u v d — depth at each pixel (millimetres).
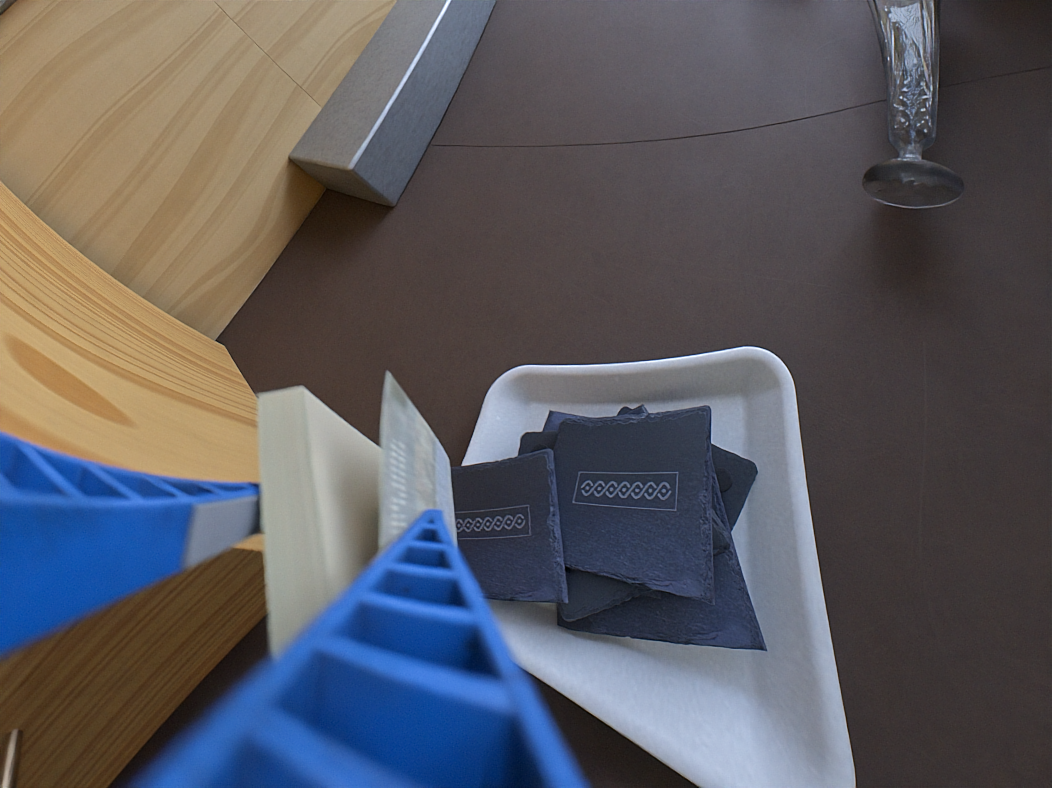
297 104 668
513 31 599
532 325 233
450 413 206
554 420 140
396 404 74
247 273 541
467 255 345
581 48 447
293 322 423
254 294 525
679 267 176
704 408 72
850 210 81
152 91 555
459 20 641
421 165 521
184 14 612
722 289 134
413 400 238
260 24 674
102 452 114
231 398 297
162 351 314
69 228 437
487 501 105
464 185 431
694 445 59
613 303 197
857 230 70
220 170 572
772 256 117
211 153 573
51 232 389
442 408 215
